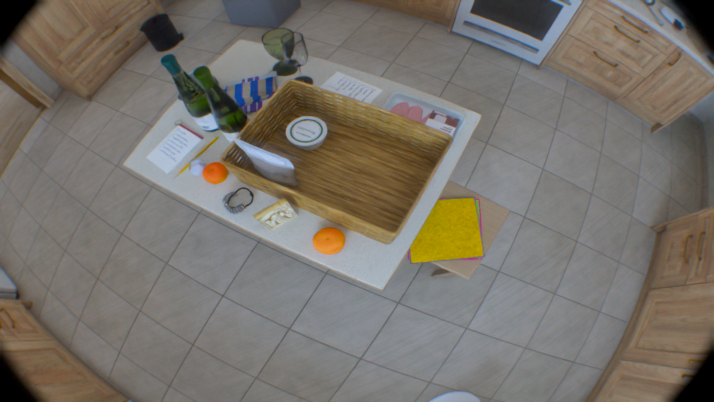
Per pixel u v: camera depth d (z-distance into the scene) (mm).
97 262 1511
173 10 2143
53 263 1496
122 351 1360
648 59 1276
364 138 891
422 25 2011
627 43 1277
